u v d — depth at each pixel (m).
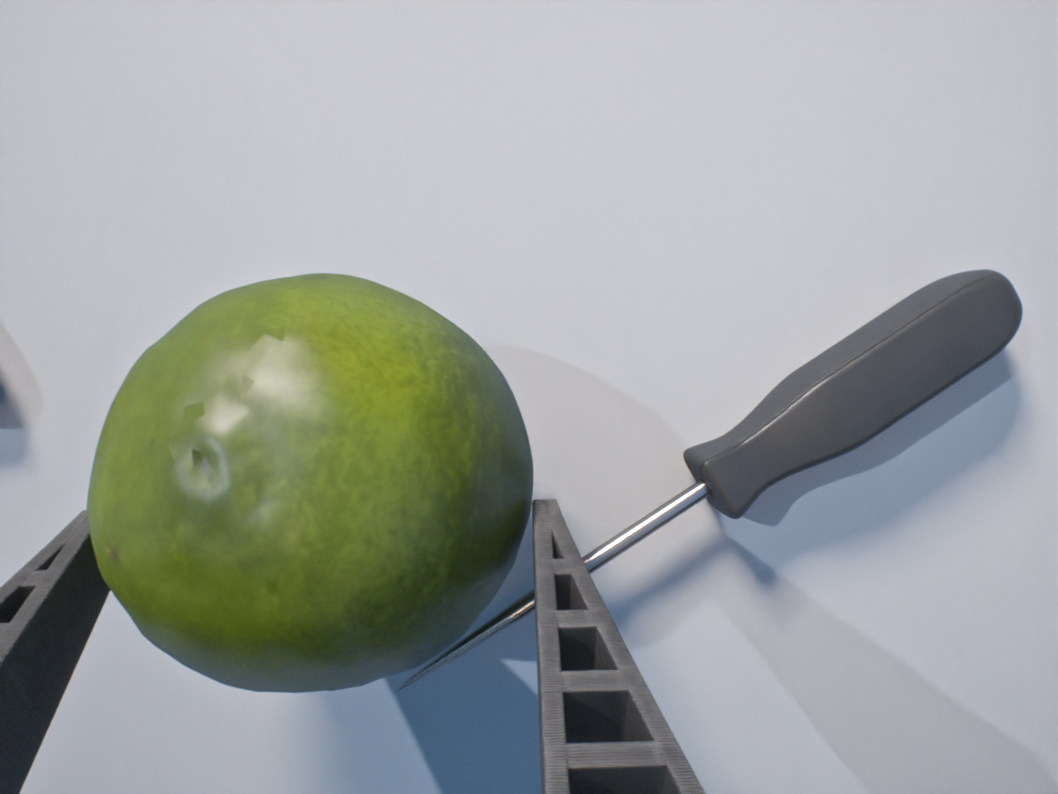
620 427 0.183
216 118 0.168
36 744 0.112
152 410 0.110
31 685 0.111
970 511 0.195
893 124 0.185
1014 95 0.188
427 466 0.110
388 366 0.113
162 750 0.176
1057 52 0.189
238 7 0.167
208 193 0.169
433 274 0.175
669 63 0.178
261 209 0.170
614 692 0.101
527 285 0.178
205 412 0.106
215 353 0.110
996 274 0.174
